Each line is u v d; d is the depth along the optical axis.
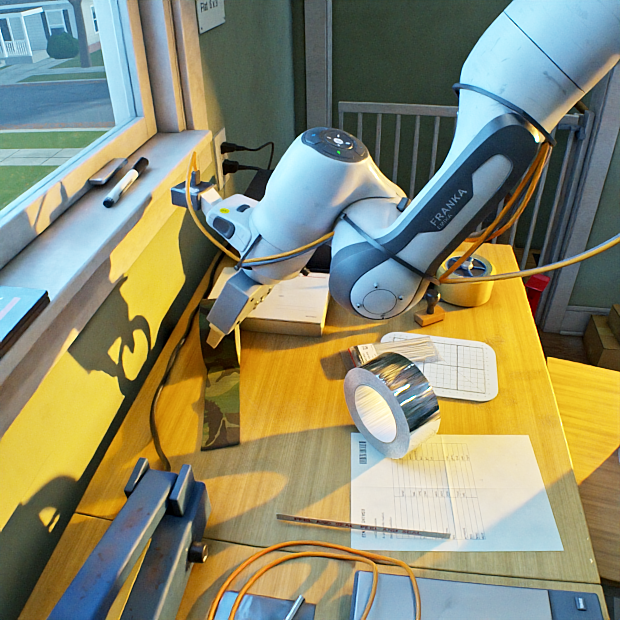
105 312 0.691
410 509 0.599
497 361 0.799
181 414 0.732
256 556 0.554
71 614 0.375
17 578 0.525
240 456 0.671
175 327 0.892
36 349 0.523
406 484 0.627
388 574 0.497
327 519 0.594
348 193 0.562
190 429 0.709
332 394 0.756
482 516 0.586
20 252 0.571
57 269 0.539
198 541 0.554
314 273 0.960
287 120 1.775
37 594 0.520
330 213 0.572
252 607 0.511
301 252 0.596
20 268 0.543
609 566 0.617
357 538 0.572
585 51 0.415
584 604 0.455
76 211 0.651
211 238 0.618
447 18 2.534
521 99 0.441
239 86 1.197
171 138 0.866
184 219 0.943
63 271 0.535
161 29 0.789
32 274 0.532
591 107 1.777
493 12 2.475
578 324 2.188
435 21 2.553
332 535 0.577
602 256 2.003
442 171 0.477
